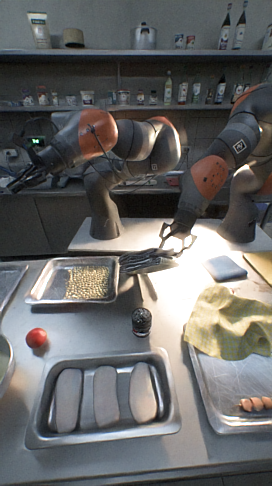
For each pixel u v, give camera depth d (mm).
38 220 1922
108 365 509
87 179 1033
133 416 420
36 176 518
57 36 1643
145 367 496
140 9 1584
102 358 503
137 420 414
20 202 1803
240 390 470
